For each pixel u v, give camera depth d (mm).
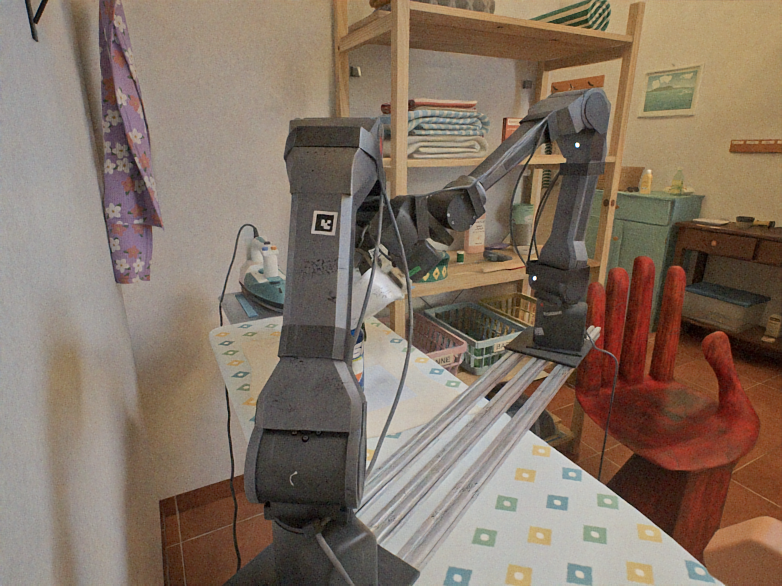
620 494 1442
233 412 1662
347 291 357
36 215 461
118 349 1037
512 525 479
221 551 1503
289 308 352
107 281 1023
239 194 1473
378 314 1840
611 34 1452
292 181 369
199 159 1393
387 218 612
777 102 2679
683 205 3014
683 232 2920
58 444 414
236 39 1355
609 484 1524
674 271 1580
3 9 457
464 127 1408
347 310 360
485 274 1545
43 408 384
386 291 590
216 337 944
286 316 353
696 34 3006
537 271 810
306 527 326
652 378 1692
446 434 628
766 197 2787
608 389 1632
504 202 1990
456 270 1594
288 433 337
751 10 2731
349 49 1410
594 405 1552
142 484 1122
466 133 1417
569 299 780
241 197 1479
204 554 1492
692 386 2524
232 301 1190
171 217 1399
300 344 343
